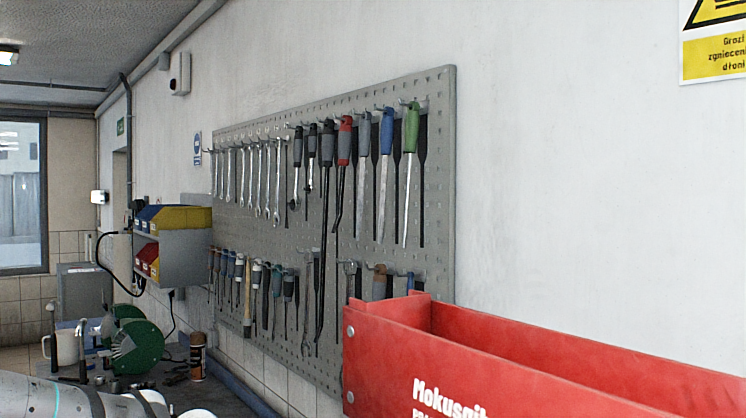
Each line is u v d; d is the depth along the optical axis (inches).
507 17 36.96
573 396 15.96
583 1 31.89
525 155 35.94
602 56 30.96
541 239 34.94
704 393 17.02
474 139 39.91
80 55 135.44
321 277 54.21
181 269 87.35
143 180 142.60
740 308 24.92
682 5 26.76
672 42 27.47
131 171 150.97
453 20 41.52
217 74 89.36
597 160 31.42
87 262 216.59
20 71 152.18
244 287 77.78
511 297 37.14
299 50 63.75
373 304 26.30
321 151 57.74
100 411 30.23
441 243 41.89
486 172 38.95
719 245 25.74
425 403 21.86
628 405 14.45
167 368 91.77
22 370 182.59
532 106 35.36
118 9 100.75
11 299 210.61
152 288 135.10
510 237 37.15
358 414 26.18
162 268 85.54
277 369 70.47
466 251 40.81
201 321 99.17
